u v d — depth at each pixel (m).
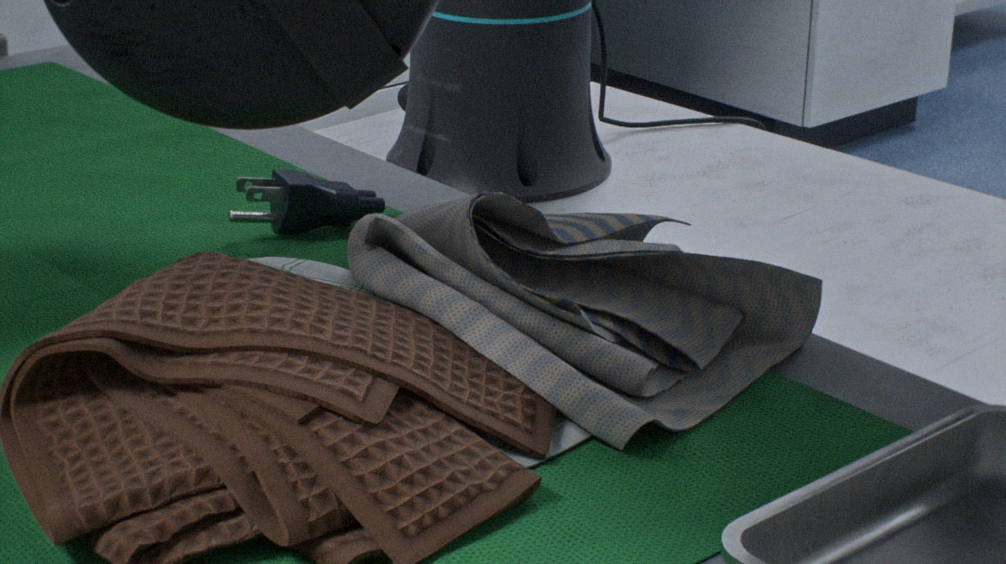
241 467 0.532
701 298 0.676
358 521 0.539
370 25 0.429
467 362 0.604
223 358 0.564
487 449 0.566
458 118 1.218
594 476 0.577
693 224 1.187
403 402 0.572
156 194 0.813
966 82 4.161
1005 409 0.570
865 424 0.613
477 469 0.557
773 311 0.681
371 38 0.431
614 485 0.572
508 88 1.205
